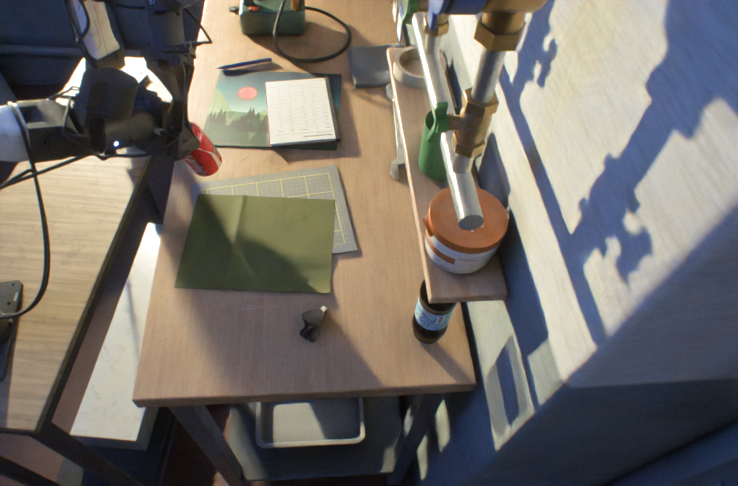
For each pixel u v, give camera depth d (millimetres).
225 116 1187
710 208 339
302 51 1343
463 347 874
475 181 826
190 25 2400
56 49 2405
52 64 2513
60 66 2525
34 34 2383
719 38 327
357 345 871
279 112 1185
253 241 984
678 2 363
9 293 963
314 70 1298
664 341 471
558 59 547
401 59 984
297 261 961
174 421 1518
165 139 855
